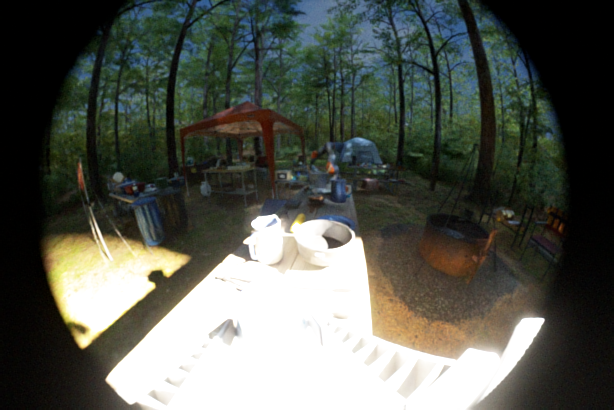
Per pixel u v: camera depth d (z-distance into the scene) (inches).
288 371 8.38
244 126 222.71
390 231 87.21
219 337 2.37
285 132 231.35
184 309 12.71
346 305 14.83
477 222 85.91
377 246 73.42
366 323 12.42
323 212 40.95
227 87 299.50
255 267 20.96
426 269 53.26
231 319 3.38
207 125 129.08
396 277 52.07
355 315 13.50
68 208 101.03
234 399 5.51
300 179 113.57
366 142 326.86
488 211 103.95
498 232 66.60
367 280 52.64
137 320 26.48
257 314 2.52
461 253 43.02
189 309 12.88
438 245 51.61
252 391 6.44
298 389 6.92
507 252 46.00
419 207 124.17
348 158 324.98
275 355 2.82
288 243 27.17
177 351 7.99
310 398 6.20
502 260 42.67
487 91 82.26
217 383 6.43
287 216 37.23
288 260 22.69
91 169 102.71
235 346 10.07
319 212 40.98
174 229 77.40
